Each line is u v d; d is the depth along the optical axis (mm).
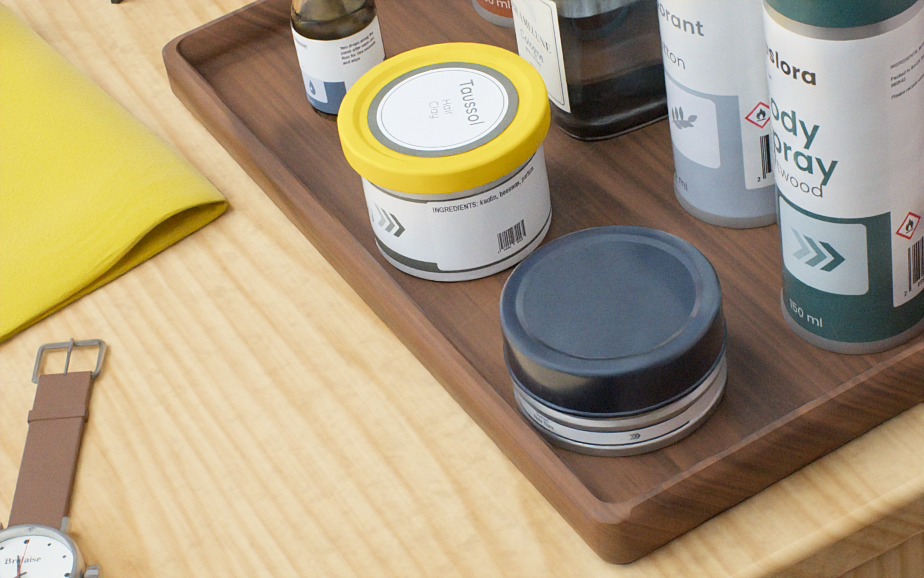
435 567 723
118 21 956
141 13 958
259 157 846
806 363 756
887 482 723
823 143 705
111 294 835
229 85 905
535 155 794
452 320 793
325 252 823
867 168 708
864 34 677
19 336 826
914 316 753
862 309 744
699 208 810
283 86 899
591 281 745
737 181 794
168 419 786
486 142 779
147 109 911
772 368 756
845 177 710
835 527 713
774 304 777
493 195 785
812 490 725
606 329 729
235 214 858
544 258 755
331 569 728
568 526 727
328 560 731
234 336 811
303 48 859
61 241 844
